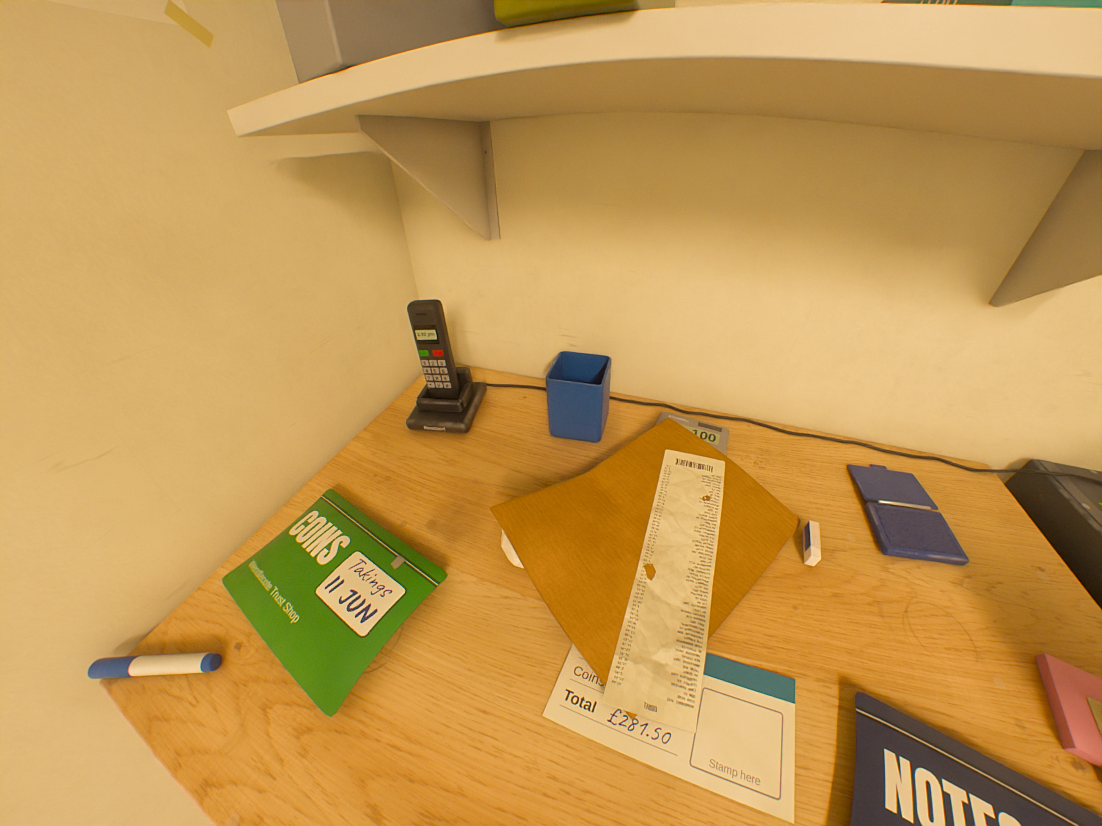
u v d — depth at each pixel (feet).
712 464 1.363
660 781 0.649
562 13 0.463
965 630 0.831
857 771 0.601
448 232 1.653
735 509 1.214
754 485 1.295
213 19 0.749
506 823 0.593
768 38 0.420
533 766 0.678
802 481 1.356
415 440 1.602
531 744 0.714
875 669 0.788
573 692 0.807
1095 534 0.951
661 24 0.451
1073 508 1.040
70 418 0.674
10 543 0.590
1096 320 0.930
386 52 0.659
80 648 0.713
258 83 0.905
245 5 0.803
